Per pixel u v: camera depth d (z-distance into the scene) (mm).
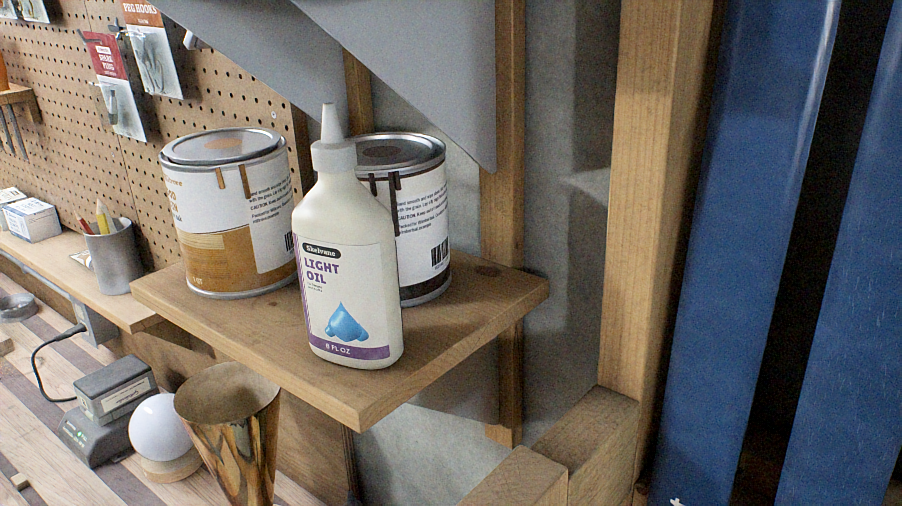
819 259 479
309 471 1070
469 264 650
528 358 701
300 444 1057
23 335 1568
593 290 617
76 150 1213
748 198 419
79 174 1244
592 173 574
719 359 455
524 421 739
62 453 1202
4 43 1257
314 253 470
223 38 584
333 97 693
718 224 434
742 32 399
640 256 464
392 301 484
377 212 459
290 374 501
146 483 1129
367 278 465
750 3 392
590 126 559
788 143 397
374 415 471
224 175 559
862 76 423
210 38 575
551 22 549
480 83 564
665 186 438
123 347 1433
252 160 565
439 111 533
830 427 419
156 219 1101
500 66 570
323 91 681
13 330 1590
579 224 601
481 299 589
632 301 481
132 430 1095
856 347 399
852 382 404
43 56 1162
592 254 603
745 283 432
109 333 1399
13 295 1679
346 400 470
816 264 482
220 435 868
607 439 473
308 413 1004
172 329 1160
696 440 480
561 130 579
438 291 596
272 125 804
